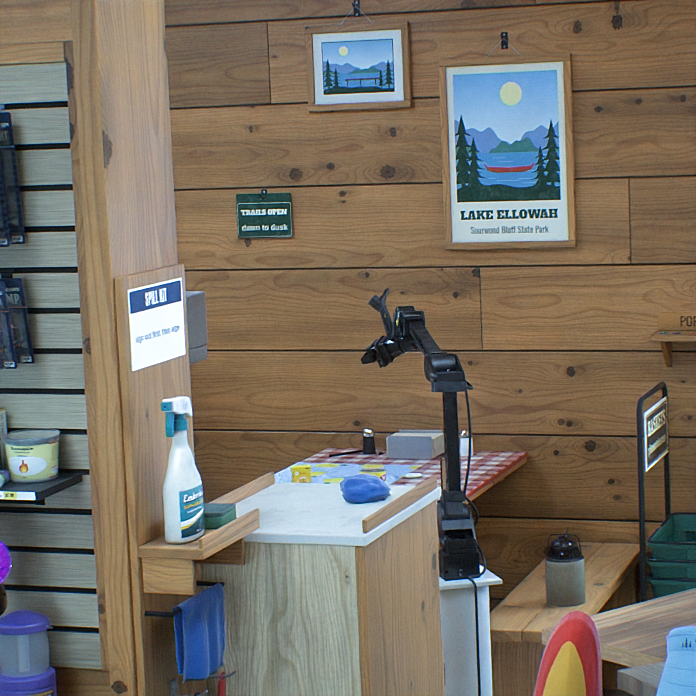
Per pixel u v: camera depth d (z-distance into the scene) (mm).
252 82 7016
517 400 6842
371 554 4078
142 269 3895
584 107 6637
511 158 6727
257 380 7154
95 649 3938
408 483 6370
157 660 3918
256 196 7052
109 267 3768
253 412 7175
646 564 6765
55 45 3794
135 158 3866
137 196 3874
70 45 3784
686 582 6233
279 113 6997
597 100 6620
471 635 5346
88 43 3723
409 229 6893
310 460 6848
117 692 3877
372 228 6937
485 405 6883
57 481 3825
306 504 4360
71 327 3865
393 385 6985
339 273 6999
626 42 6564
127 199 3834
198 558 3794
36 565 3958
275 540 4093
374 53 6840
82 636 3944
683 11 6490
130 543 3838
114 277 3783
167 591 3841
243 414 7189
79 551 3938
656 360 6665
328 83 6909
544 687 2588
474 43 6734
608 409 6740
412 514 4305
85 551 3933
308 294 7047
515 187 6735
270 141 7022
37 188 3867
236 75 7033
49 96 3818
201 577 4165
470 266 6837
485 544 6947
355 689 4082
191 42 7073
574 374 6764
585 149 6654
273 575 4110
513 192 6740
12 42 3853
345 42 6869
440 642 4511
